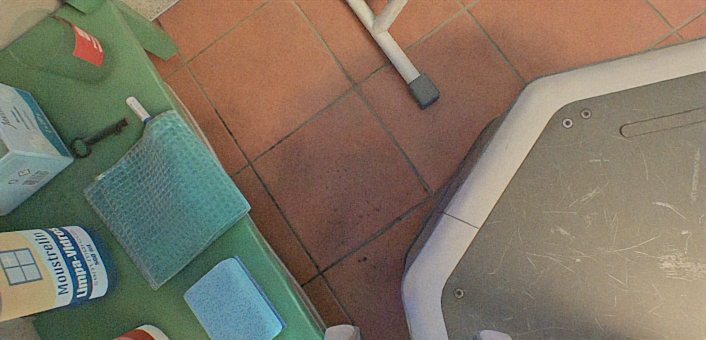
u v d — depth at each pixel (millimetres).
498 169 322
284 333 432
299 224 603
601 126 313
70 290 396
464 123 583
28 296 355
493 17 590
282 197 610
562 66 571
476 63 588
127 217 461
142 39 584
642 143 308
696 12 554
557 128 317
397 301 575
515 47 582
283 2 636
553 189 314
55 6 548
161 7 655
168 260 451
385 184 591
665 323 296
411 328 333
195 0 657
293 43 628
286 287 437
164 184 441
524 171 318
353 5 596
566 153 315
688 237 299
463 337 314
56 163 466
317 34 626
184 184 433
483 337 150
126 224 460
